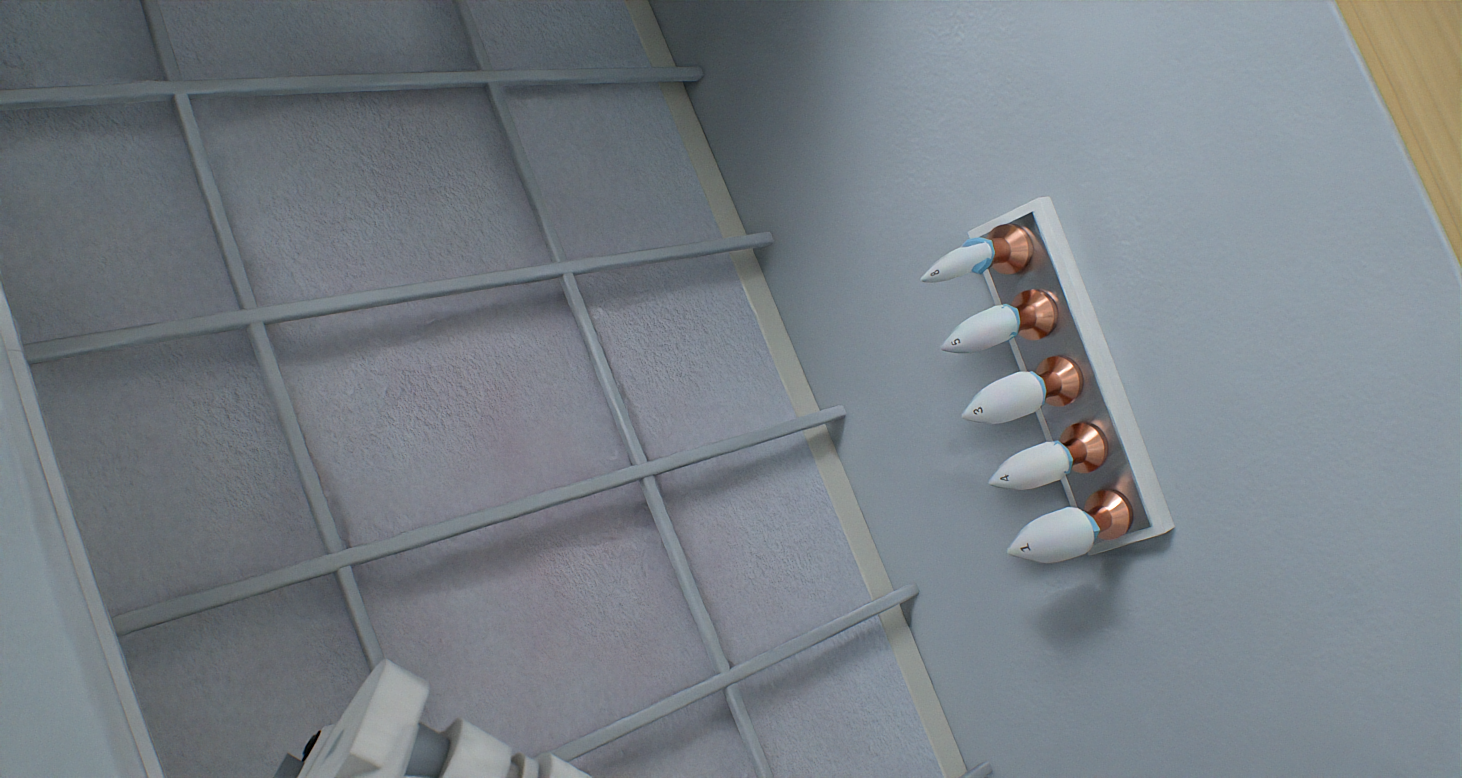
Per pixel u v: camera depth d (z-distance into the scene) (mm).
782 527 448
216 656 312
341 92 394
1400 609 365
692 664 404
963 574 454
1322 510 376
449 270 397
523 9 456
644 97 479
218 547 322
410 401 373
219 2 377
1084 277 411
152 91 341
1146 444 407
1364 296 360
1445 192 350
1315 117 361
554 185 436
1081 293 408
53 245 321
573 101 456
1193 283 390
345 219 380
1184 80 382
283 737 316
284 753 315
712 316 462
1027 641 442
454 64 427
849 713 438
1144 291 400
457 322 393
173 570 313
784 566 442
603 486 393
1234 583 395
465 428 382
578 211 439
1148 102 390
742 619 423
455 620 358
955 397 445
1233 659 399
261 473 337
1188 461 399
